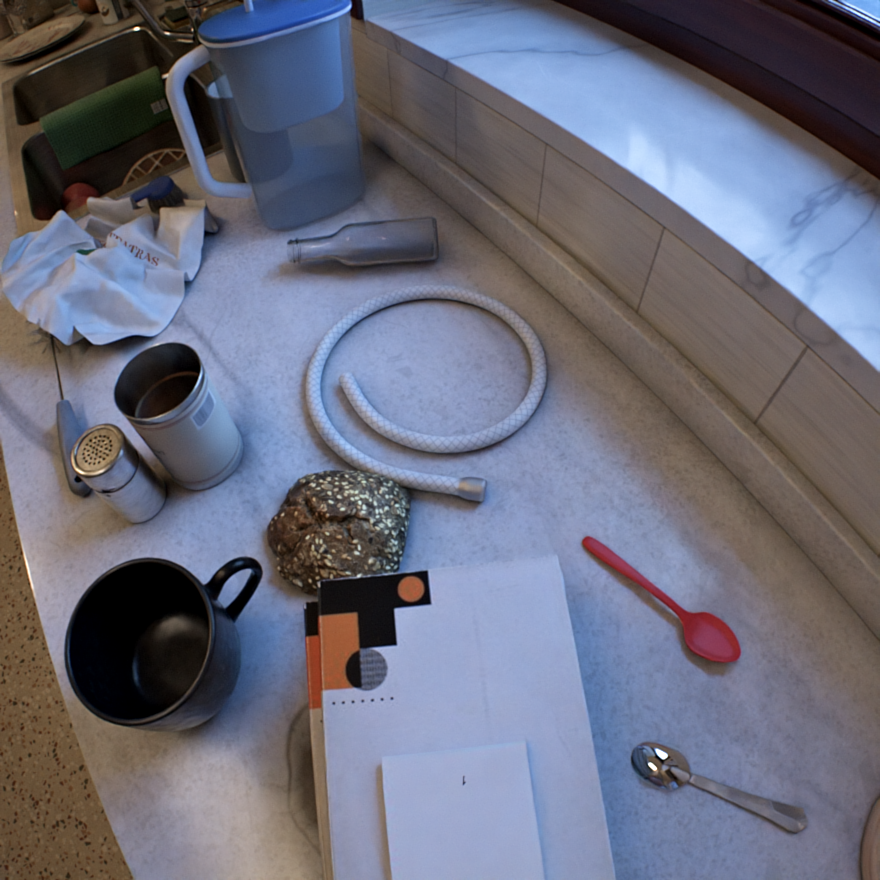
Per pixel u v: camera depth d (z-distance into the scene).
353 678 0.313
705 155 0.455
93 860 1.044
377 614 0.331
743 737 0.376
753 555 0.449
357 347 0.573
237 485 0.497
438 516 0.477
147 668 0.408
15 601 1.361
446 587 0.339
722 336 0.446
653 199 0.434
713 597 0.433
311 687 0.325
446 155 0.665
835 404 0.375
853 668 0.394
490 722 0.299
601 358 0.557
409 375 0.552
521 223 0.590
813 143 0.478
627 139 0.466
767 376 0.423
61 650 0.422
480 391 0.540
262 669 0.416
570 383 0.543
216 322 0.599
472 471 0.498
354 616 0.331
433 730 0.297
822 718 0.377
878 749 0.359
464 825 0.267
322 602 0.336
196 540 0.471
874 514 0.382
